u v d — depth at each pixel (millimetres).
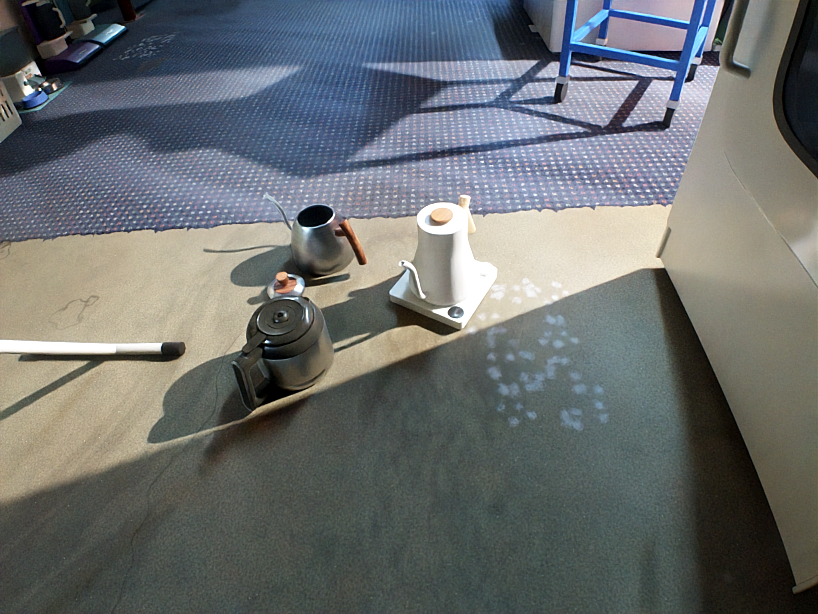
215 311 1041
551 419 800
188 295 1084
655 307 949
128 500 751
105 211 1361
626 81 1685
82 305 1091
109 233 1285
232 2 3022
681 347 876
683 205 872
